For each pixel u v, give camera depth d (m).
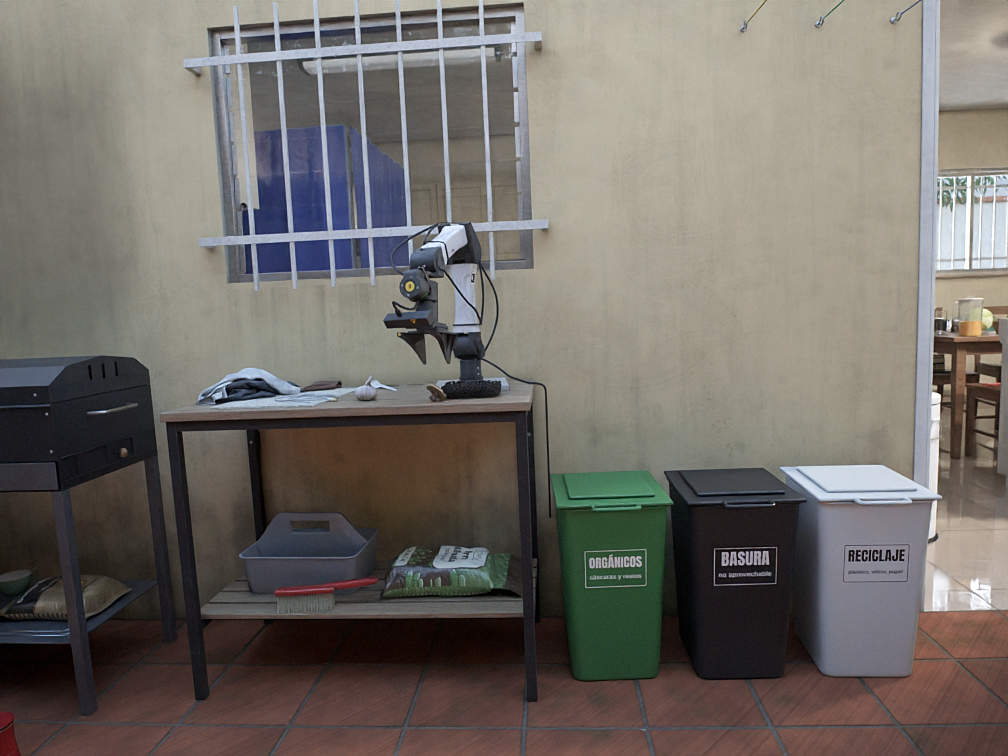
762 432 2.129
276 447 2.245
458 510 2.227
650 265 2.093
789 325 2.085
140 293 2.215
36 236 2.216
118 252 2.203
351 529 2.023
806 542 1.877
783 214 2.048
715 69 2.012
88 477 1.804
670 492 2.031
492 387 1.759
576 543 1.785
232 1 2.084
